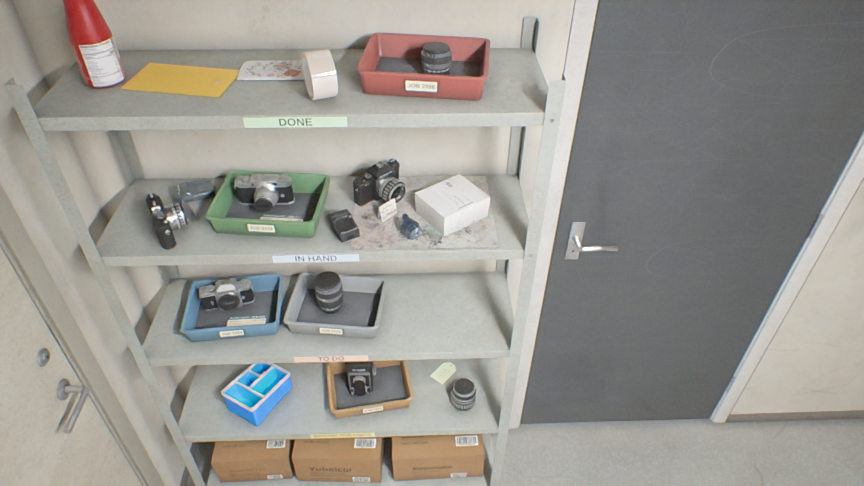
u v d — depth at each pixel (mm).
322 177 1557
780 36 1467
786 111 1603
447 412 1957
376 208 1541
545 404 2424
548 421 2504
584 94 1547
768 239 1896
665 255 1923
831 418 2546
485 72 1209
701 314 2112
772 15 1433
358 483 2178
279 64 1341
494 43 1434
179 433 1859
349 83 1285
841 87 1563
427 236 1460
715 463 2393
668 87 1544
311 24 1388
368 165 1641
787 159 1702
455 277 1887
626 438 2473
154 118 1172
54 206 1473
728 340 2210
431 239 1452
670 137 1641
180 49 1413
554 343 2181
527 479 2334
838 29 1462
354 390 1949
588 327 2132
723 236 1880
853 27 1460
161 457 2078
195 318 1738
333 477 2161
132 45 1402
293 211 1520
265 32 1395
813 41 1479
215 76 1296
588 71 1507
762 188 1765
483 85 1215
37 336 1397
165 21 1370
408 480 2187
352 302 1791
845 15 1440
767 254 1938
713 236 1879
